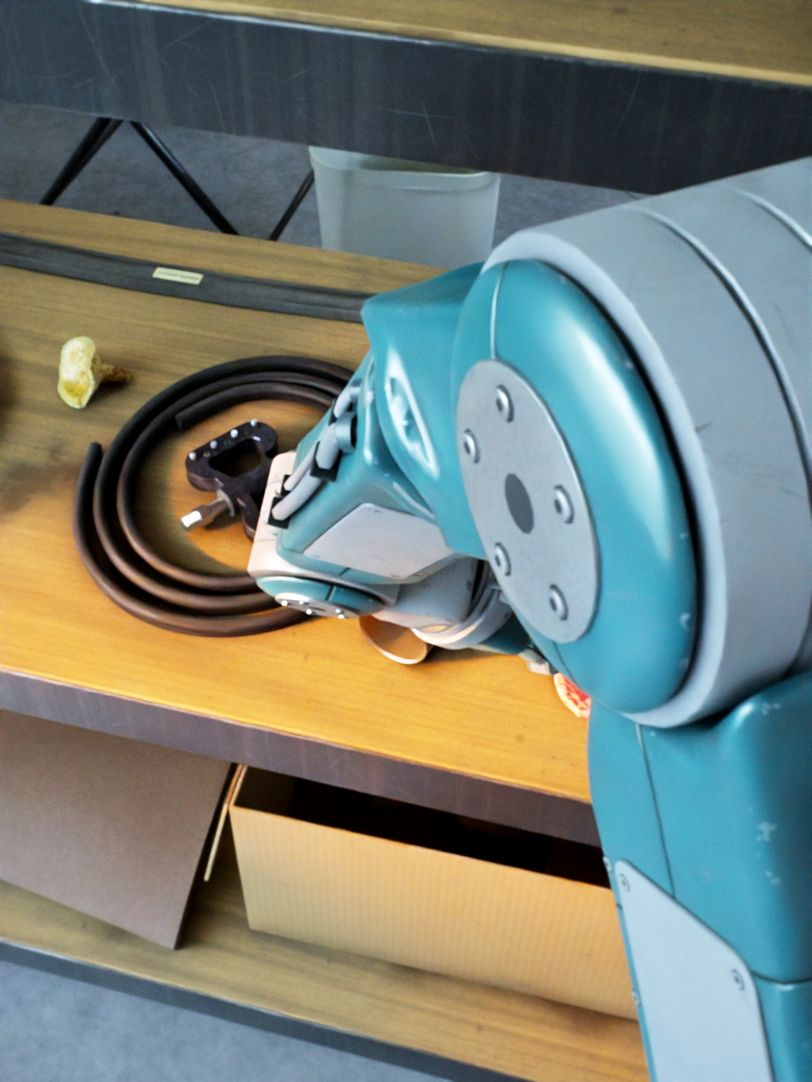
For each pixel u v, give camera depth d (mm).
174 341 1255
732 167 535
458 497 337
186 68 568
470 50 528
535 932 1265
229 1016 1402
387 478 367
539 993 1363
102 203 2663
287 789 1468
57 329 1267
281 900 1350
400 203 1878
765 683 230
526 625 268
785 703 224
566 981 1327
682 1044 293
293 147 2814
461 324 257
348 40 538
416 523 424
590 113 534
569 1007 1364
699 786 245
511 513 250
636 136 536
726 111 518
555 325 218
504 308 233
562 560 234
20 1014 1508
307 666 987
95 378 1167
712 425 202
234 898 1447
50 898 1400
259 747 973
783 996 242
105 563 1058
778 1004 244
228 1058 1474
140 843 1423
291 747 961
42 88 595
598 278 214
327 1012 1359
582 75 523
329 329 1268
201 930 1421
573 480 219
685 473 206
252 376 1195
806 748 227
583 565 226
